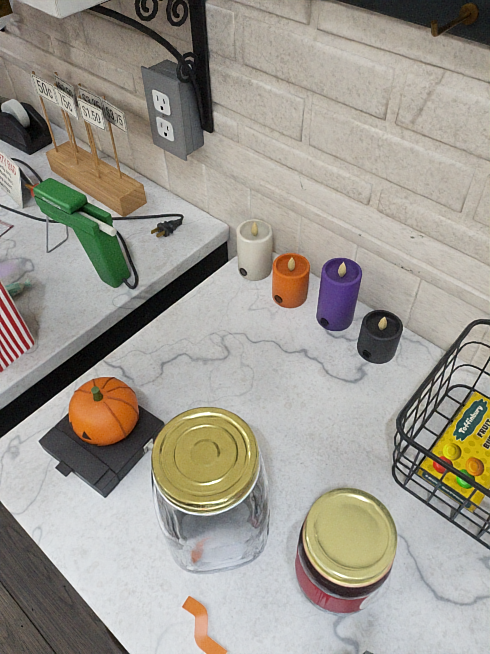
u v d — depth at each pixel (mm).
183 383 679
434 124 532
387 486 588
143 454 610
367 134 594
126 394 584
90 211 727
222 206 860
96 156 901
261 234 755
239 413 650
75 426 570
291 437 628
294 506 576
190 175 869
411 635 497
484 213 553
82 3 510
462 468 573
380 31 514
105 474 578
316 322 738
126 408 575
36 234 866
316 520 439
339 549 424
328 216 707
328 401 658
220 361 699
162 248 839
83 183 915
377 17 508
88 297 776
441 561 538
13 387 689
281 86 641
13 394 695
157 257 827
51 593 1380
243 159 752
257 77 658
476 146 517
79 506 581
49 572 1412
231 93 699
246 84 671
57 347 719
